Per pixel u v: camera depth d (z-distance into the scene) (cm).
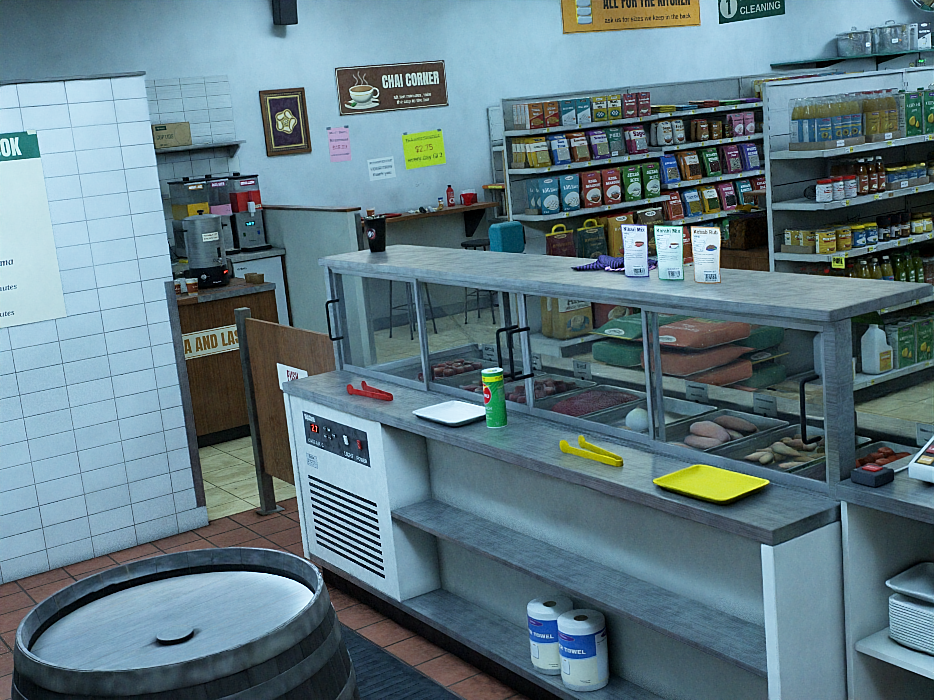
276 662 214.0
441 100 1062.5
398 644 425.8
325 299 883.6
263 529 561.3
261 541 545.3
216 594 247.4
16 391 518.0
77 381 532.3
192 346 705.1
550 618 357.9
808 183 689.6
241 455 692.3
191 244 727.4
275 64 971.8
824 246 651.8
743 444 353.6
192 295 708.6
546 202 848.3
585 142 872.2
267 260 919.2
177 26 923.4
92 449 539.4
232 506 600.2
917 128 682.8
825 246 651.6
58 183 518.3
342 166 1015.8
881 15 1382.3
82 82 519.3
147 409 551.7
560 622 350.7
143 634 231.1
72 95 517.5
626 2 1168.1
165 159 929.2
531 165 850.7
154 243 544.9
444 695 384.4
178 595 248.9
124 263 538.2
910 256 748.3
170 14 919.3
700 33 1228.1
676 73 1215.8
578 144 868.4
